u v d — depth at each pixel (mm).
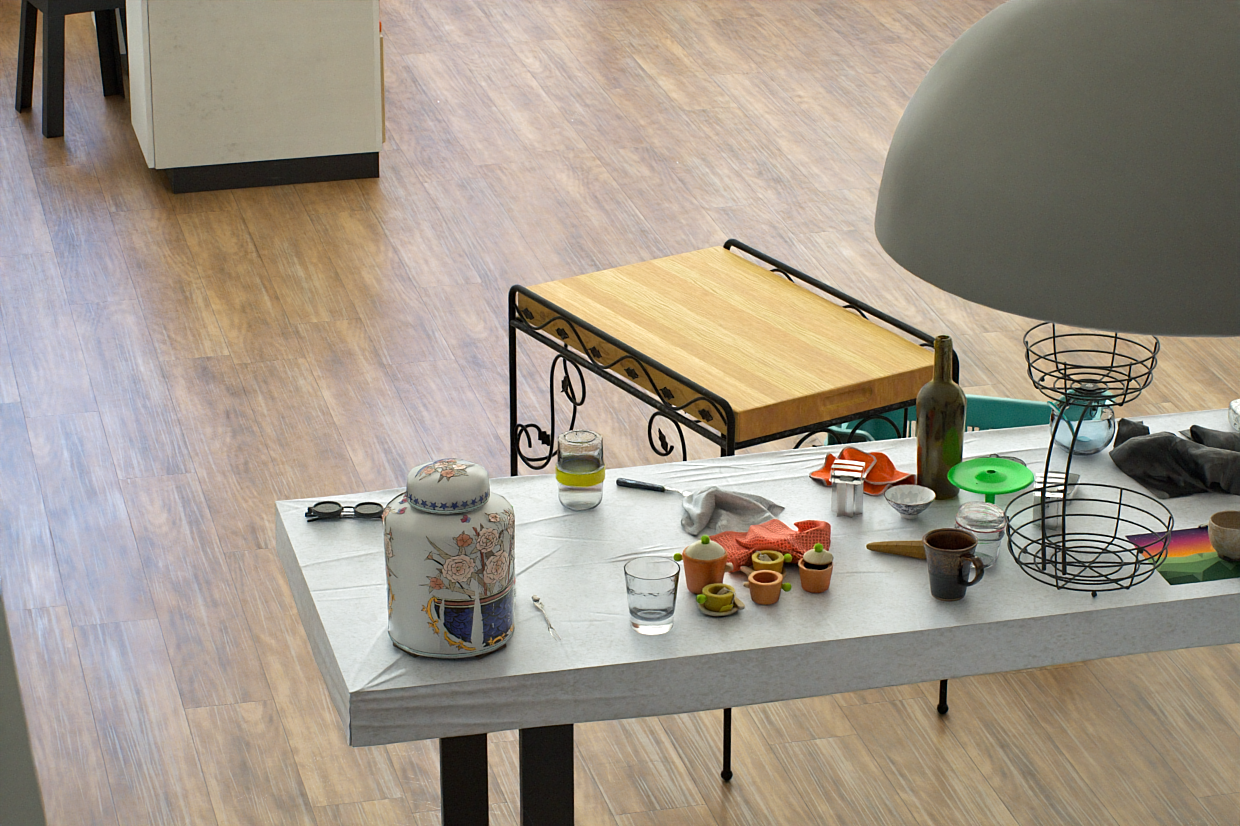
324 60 10028
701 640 5540
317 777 6725
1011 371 8748
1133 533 5929
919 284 9347
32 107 10874
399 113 10796
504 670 5438
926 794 6663
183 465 8174
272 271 9438
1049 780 6714
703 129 10642
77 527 7836
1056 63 2257
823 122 10713
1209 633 5712
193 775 6729
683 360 6691
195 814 6581
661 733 6904
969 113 2282
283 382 8672
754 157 10382
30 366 8774
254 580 7574
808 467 6197
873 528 5950
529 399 8567
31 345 8913
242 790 6673
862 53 11431
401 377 8704
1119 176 2205
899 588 5723
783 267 7142
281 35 9969
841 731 6911
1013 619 5609
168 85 9938
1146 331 2209
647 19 11812
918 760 6794
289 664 7188
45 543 7753
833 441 7576
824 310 6950
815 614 5630
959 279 2270
